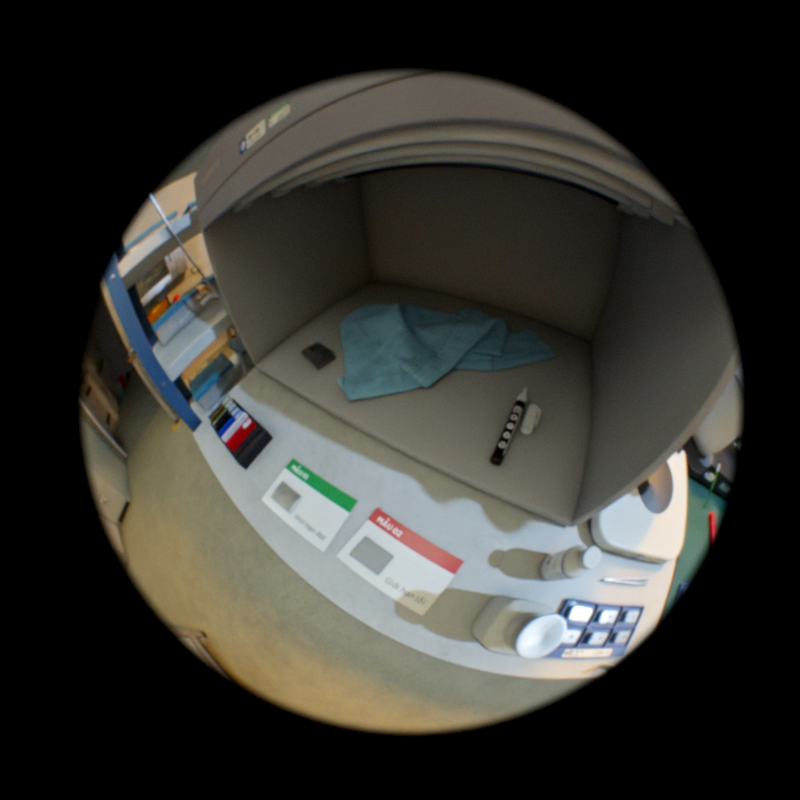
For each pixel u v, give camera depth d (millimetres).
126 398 1819
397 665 523
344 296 593
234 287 326
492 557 229
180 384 556
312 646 559
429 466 312
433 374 366
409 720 251
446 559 232
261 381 441
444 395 358
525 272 427
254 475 308
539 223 331
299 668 445
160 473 1073
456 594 205
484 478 273
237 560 801
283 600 706
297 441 346
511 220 359
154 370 253
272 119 51
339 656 540
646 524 178
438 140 100
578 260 337
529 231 356
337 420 368
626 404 192
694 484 193
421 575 222
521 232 367
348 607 196
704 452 106
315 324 518
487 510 268
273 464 320
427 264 539
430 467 311
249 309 378
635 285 193
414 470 310
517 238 382
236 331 409
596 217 245
